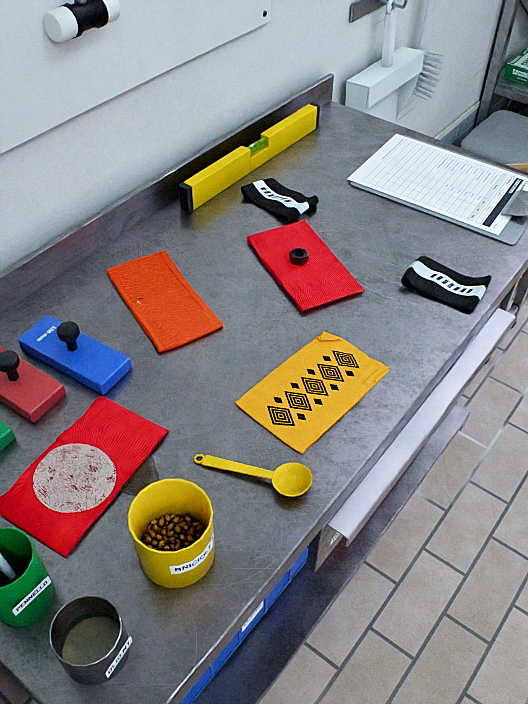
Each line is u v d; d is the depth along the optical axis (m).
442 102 2.094
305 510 0.773
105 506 0.767
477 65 2.192
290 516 0.767
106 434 0.833
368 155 1.315
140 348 0.947
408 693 1.461
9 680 1.469
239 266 1.074
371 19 1.514
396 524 1.750
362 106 1.526
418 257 1.096
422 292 1.032
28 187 0.965
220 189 1.213
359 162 1.296
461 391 0.960
